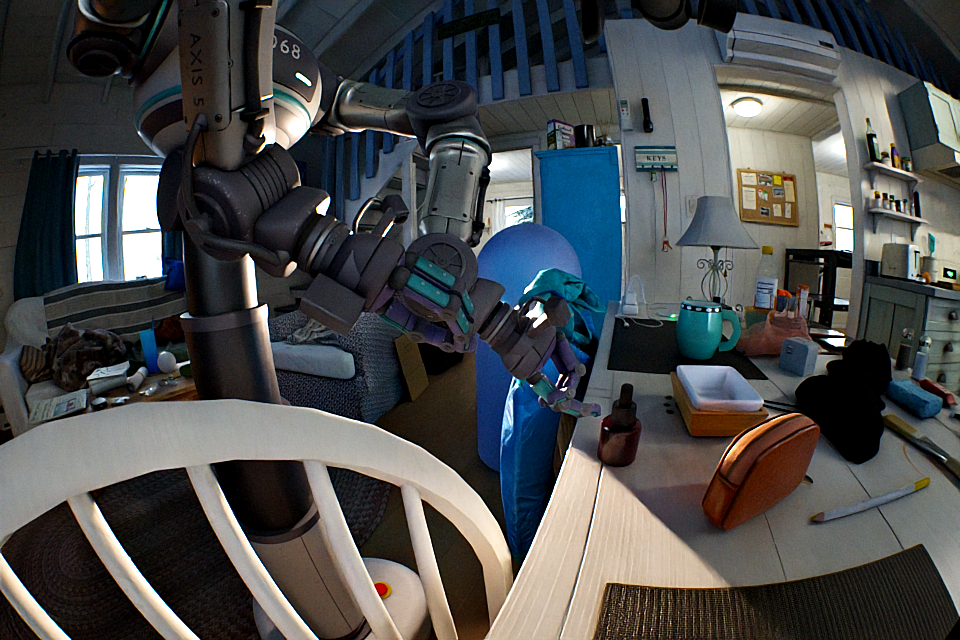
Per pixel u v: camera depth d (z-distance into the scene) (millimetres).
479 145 311
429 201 280
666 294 1518
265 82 115
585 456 283
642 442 292
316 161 3645
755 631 66
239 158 125
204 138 111
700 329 482
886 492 86
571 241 1705
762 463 136
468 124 309
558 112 2331
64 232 1109
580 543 178
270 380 338
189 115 102
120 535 520
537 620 122
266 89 118
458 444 1549
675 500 200
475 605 660
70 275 1177
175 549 605
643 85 1352
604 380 465
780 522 135
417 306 262
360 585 140
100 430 55
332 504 143
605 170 1554
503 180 5964
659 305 1094
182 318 266
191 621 375
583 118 2412
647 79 1333
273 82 233
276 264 151
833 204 2606
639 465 256
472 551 874
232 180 127
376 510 1050
